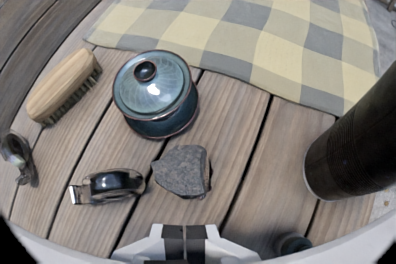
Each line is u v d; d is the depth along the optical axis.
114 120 0.300
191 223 0.229
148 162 0.269
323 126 0.281
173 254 0.074
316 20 0.384
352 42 0.356
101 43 0.372
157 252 0.069
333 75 0.318
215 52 0.345
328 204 0.226
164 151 0.276
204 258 0.075
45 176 0.254
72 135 0.289
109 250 0.207
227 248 0.067
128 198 0.245
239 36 0.362
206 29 0.373
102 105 0.312
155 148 0.278
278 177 0.252
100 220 0.228
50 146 0.279
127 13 0.411
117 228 0.224
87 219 0.227
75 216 0.227
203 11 0.399
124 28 0.388
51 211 0.226
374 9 1.778
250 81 0.316
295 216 0.225
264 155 0.268
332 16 0.393
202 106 0.305
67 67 0.291
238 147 0.275
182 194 0.217
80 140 0.285
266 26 0.374
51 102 0.266
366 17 0.398
